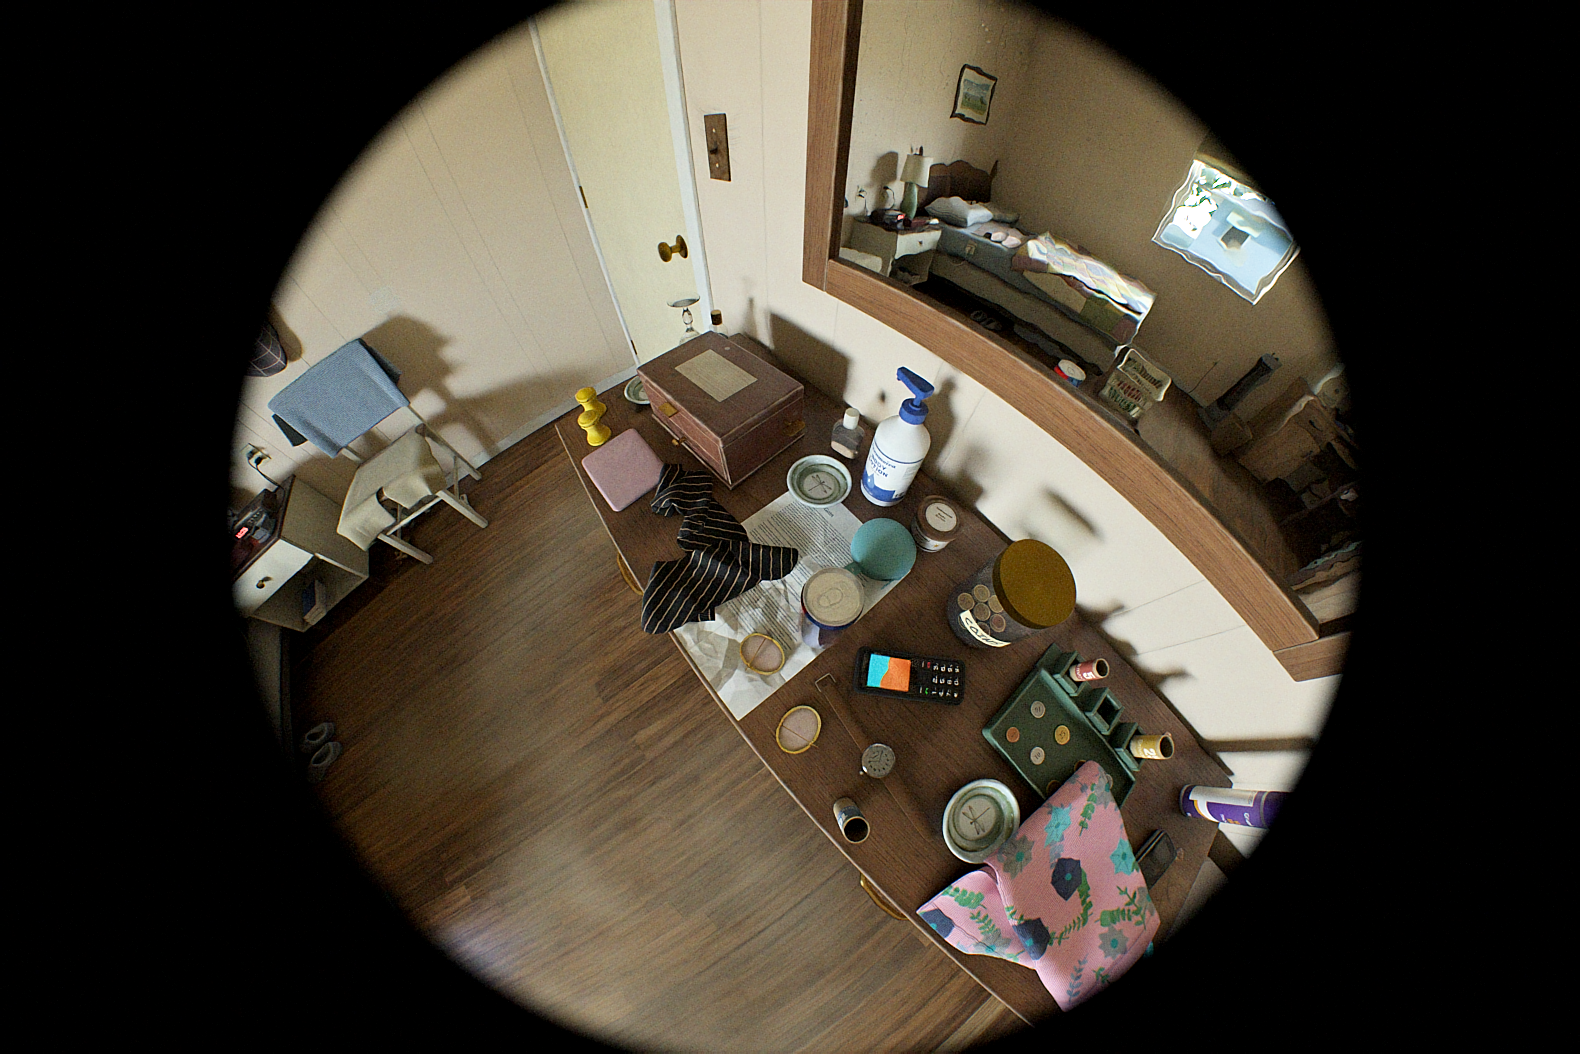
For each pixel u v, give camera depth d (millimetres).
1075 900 221
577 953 595
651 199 697
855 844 293
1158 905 209
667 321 1114
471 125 624
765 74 293
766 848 835
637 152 604
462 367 1201
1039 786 311
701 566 450
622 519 491
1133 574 340
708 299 773
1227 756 285
